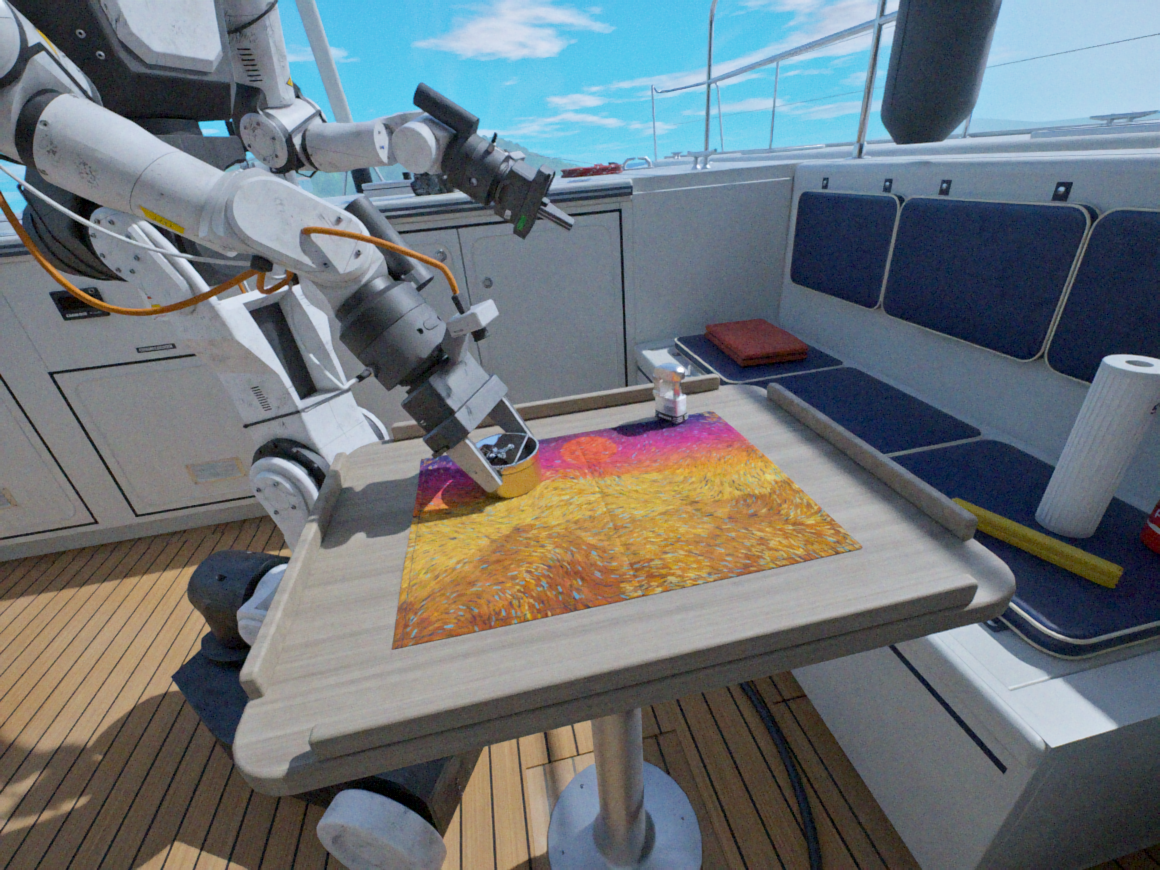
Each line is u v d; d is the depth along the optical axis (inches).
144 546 66.51
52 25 18.66
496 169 31.18
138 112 21.75
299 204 16.73
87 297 16.29
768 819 34.14
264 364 25.90
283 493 28.00
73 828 36.94
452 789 33.07
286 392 26.82
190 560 62.93
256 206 16.21
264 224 16.29
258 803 37.48
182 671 40.18
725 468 21.94
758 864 32.05
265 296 26.60
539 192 31.69
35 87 14.83
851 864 31.69
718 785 36.19
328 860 33.99
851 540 17.44
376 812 29.15
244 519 70.20
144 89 21.20
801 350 54.12
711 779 36.57
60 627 54.62
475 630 15.27
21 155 15.19
